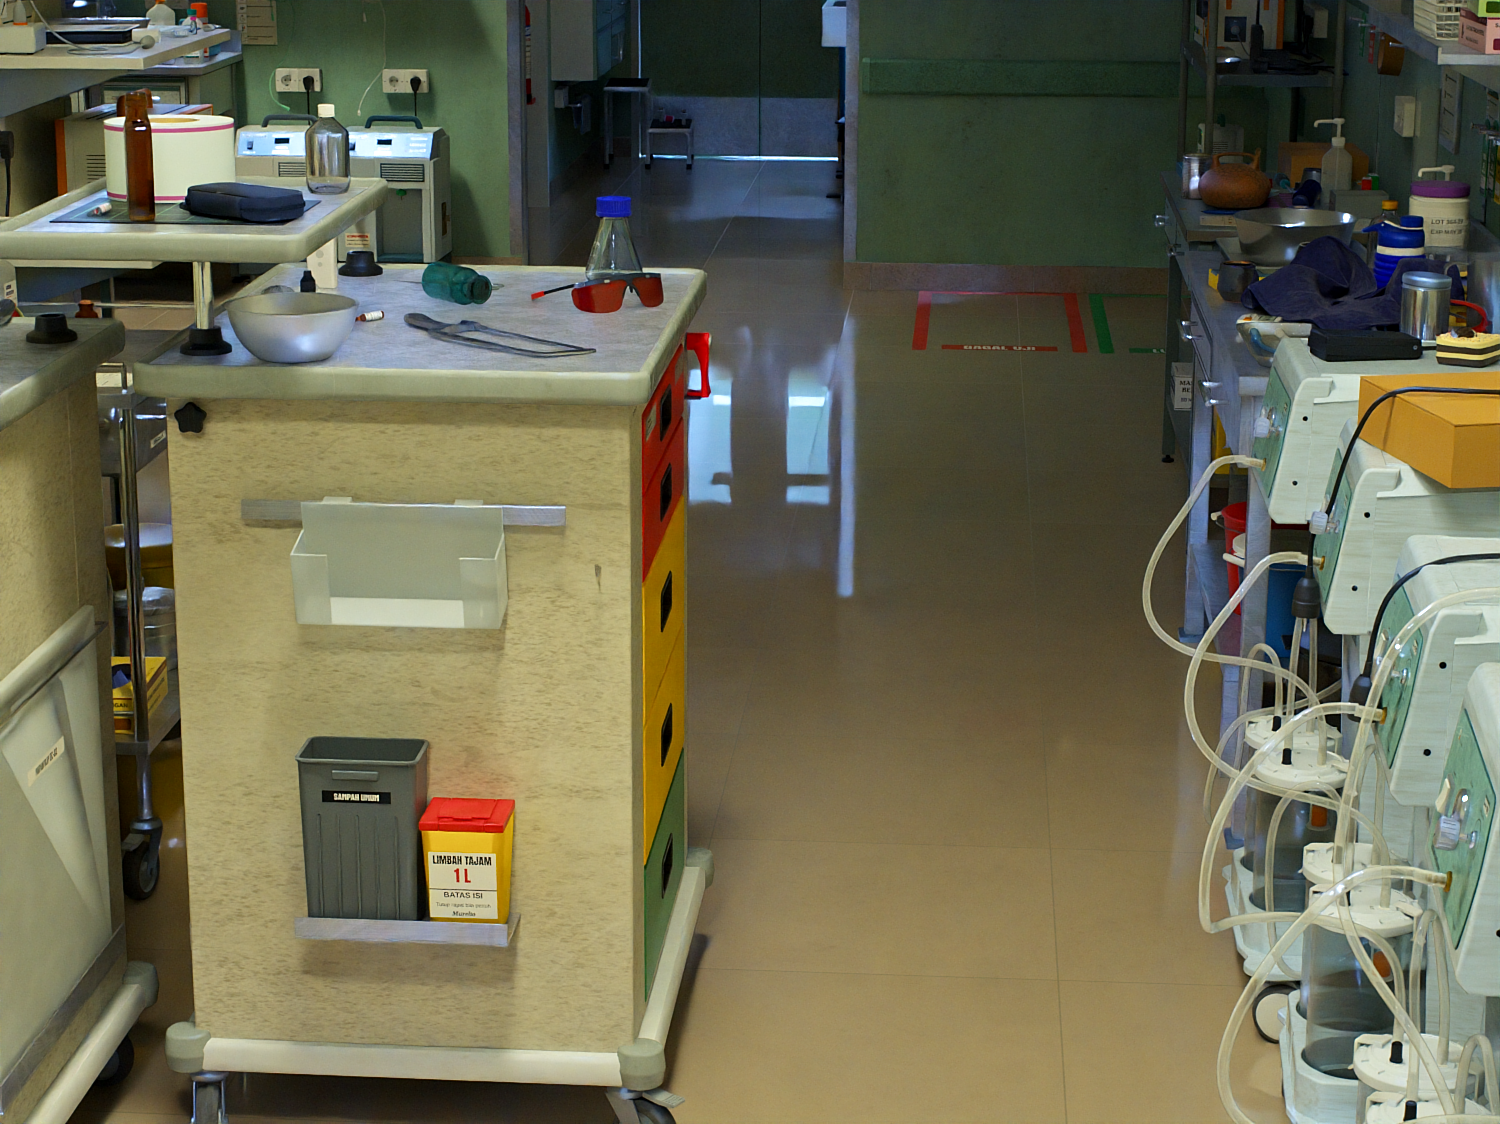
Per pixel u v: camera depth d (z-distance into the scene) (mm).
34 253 3584
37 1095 3833
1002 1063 4365
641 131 14862
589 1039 3992
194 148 3886
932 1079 4311
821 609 6759
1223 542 6477
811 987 4639
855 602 6818
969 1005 4573
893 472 8102
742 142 14834
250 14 10944
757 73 14744
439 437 3799
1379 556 3703
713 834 5313
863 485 7951
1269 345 5296
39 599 3798
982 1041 4442
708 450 8360
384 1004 4003
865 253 10992
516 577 3837
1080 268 10936
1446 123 6621
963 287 10988
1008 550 7284
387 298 4265
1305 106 9536
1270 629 5612
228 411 3812
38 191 5820
